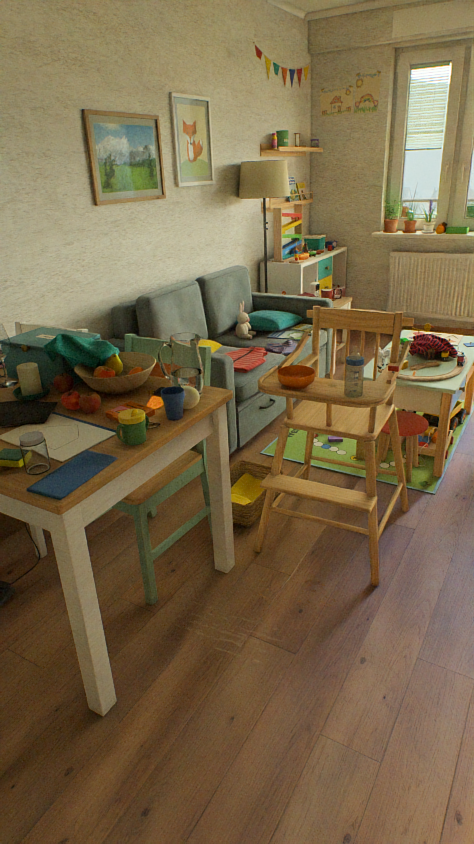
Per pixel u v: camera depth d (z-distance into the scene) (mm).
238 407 2916
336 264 5259
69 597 1448
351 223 5100
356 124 4763
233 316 3779
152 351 2163
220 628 1902
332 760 1466
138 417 1516
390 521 2432
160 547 2006
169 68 3232
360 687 1667
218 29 3568
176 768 1462
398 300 5055
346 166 4934
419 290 4923
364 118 4714
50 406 1798
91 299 3013
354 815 1340
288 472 2855
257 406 3105
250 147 4148
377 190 4879
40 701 1665
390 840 1288
